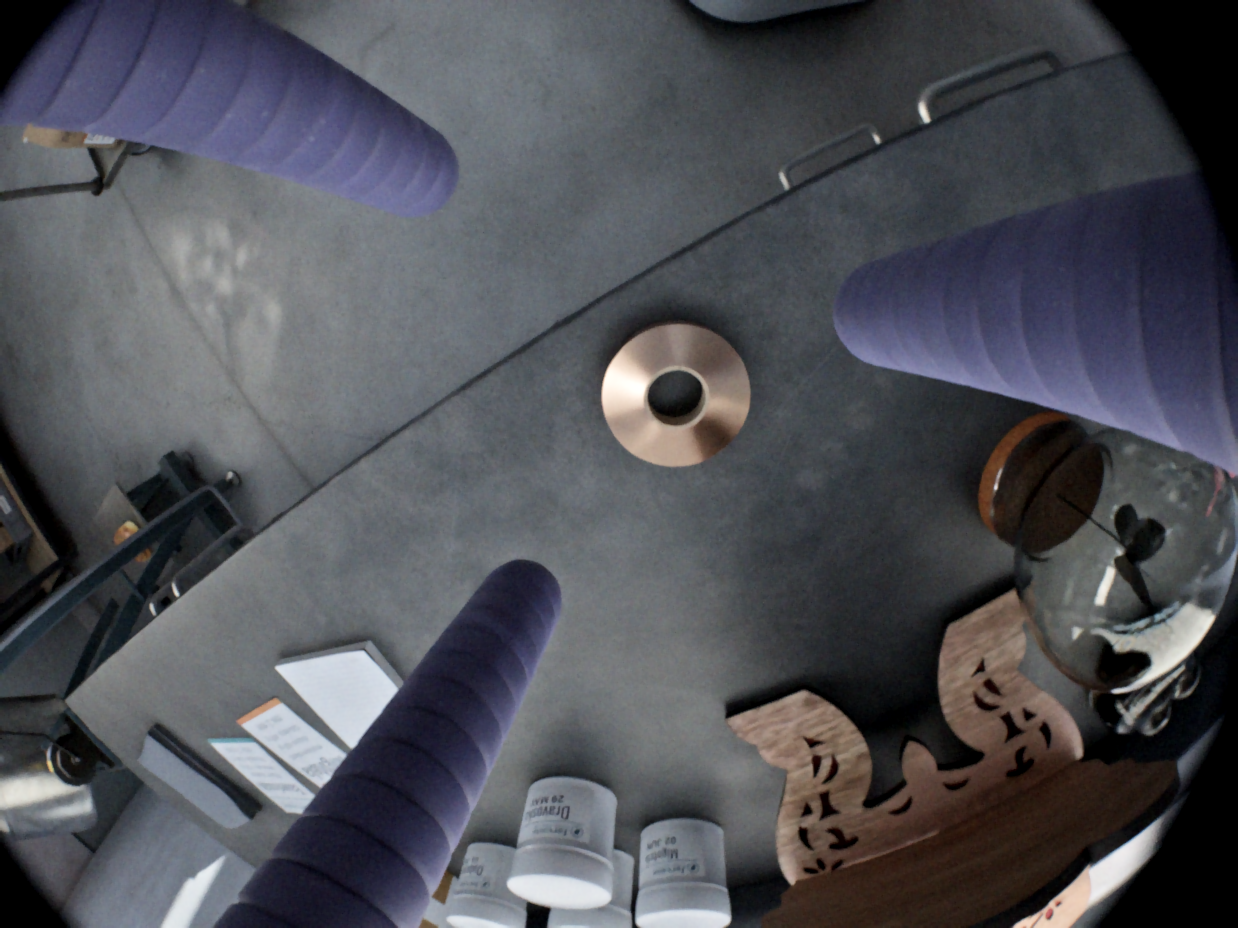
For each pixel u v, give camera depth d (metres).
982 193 0.161
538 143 0.934
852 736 0.262
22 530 1.422
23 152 0.948
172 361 1.250
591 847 0.303
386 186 0.064
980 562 0.235
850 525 0.235
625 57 0.838
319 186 0.057
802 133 0.860
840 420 0.213
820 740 0.270
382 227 1.040
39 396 1.396
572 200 0.979
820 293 0.191
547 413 0.229
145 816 1.378
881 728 0.299
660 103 0.873
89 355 1.280
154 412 1.339
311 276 1.105
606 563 0.261
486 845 0.428
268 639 0.331
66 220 1.071
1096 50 0.566
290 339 1.182
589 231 1.004
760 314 0.199
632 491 0.241
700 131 0.888
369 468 0.253
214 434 1.341
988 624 0.236
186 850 1.036
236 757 0.441
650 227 0.986
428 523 0.264
